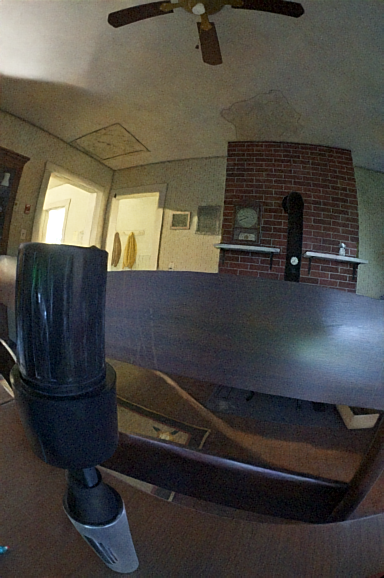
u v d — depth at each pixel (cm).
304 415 123.2
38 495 7.4
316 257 184.6
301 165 193.4
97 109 163.8
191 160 275.8
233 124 186.2
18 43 45.2
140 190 302.8
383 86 64.1
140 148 250.9
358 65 59.7
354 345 13.6
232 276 18.5
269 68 99.5
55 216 608.0
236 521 8.5
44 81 103.1
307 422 114.3
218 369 18.0
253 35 70.1
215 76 120.1
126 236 458.1
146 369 190.9
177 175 283.5
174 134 217.7
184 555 5.4
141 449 18.6
